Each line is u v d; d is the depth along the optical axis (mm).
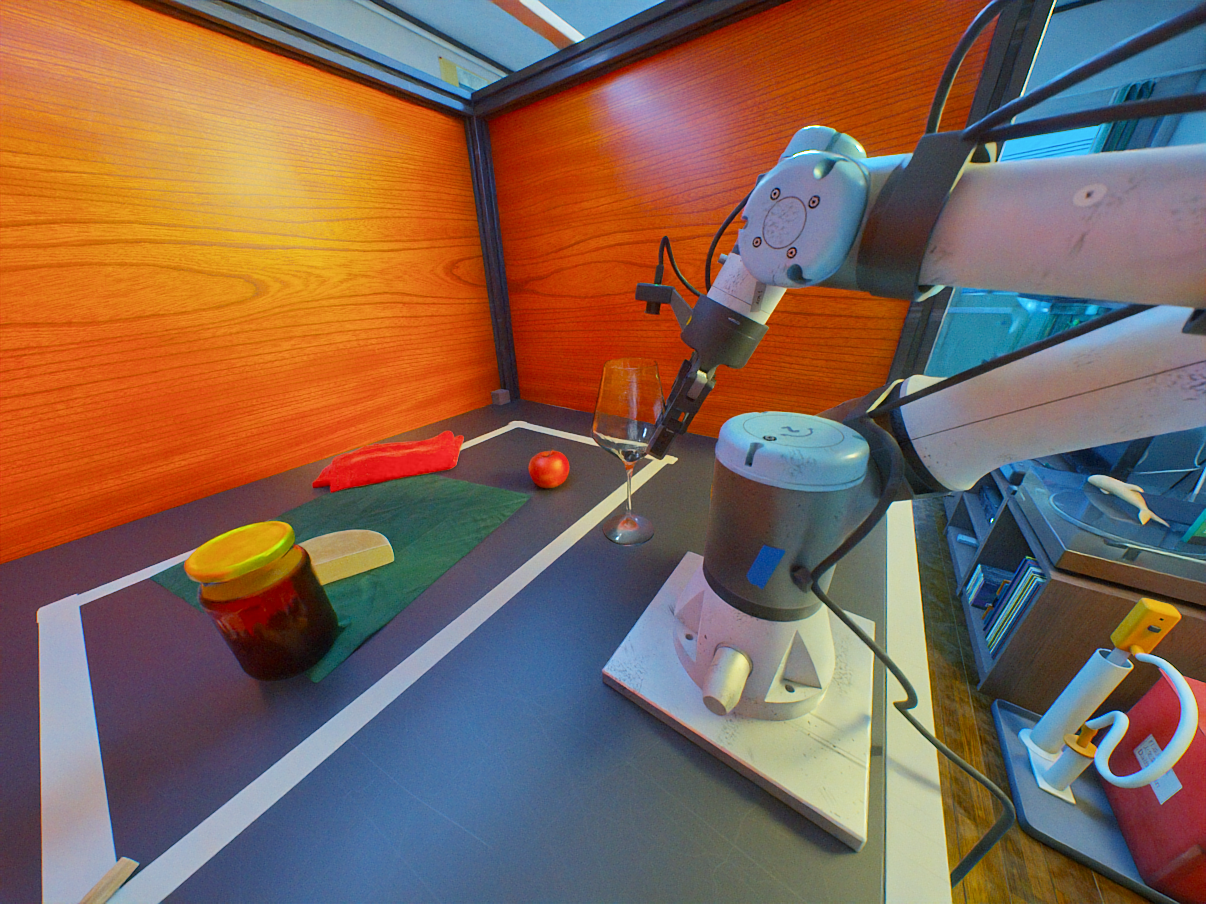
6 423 467
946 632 1338
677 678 304
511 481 651
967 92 451
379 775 262
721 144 611
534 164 819
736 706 276
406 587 426
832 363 631
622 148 702
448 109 784
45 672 342
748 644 264
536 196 845
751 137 585
